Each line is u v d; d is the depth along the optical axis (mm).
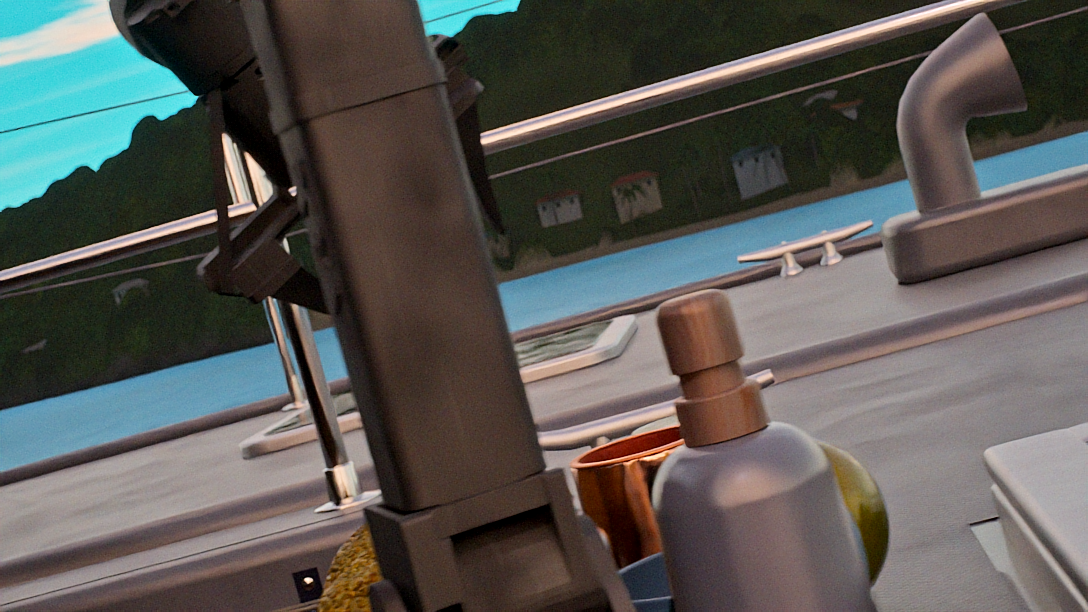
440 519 634
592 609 650
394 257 636
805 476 712
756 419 726
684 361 725
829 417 1602
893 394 1631
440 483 639
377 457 662
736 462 710
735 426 722
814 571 707
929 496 1162
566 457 1818
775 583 704
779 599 704
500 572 642
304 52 629
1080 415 1290
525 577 643
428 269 639
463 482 641
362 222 633
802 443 722
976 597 899
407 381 637
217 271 927
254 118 899
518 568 644
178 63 890
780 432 723
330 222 634
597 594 649
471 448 643
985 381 1559
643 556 1009
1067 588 793
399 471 639
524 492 643
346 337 650
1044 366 1551
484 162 948
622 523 1012
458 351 642
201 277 922
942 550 1013
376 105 635
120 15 913
